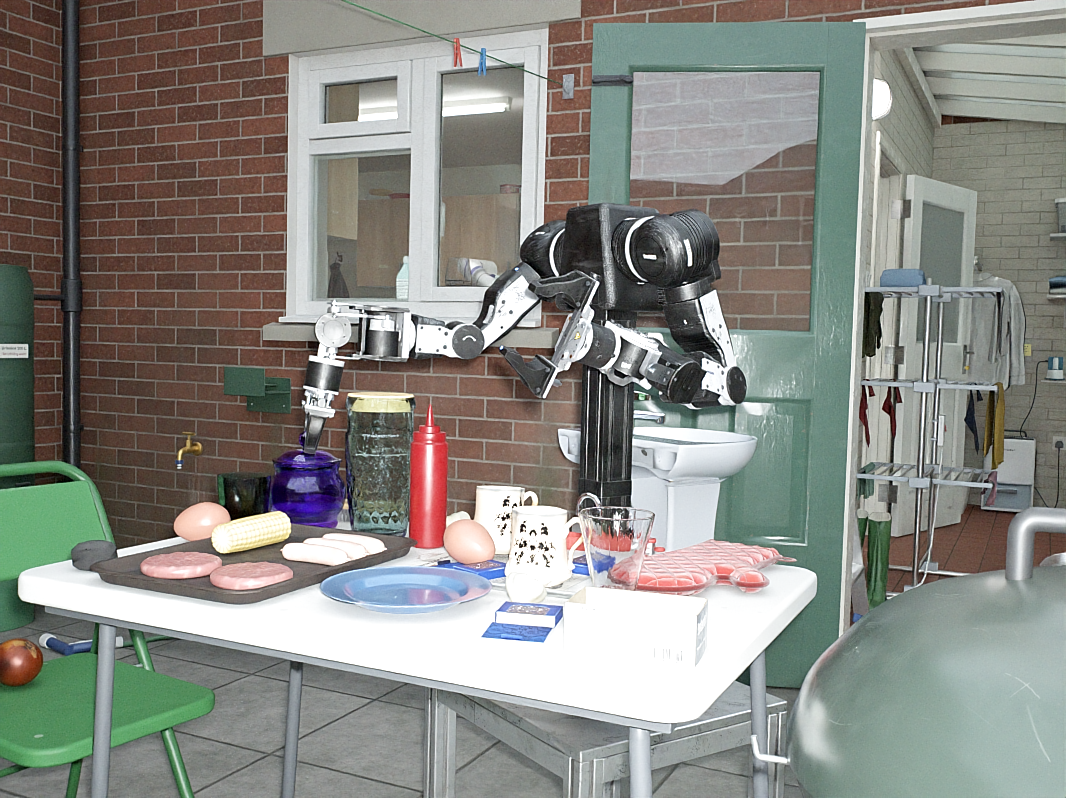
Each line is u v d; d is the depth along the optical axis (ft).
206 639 4.015
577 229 5.415
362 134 12.924
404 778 8.041
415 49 12.574
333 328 5.434
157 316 14.350
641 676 3.191
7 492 5.905
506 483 12.097
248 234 13.590
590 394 5.507
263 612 3.815
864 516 14.018
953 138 23.099
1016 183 22.591
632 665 3.297
